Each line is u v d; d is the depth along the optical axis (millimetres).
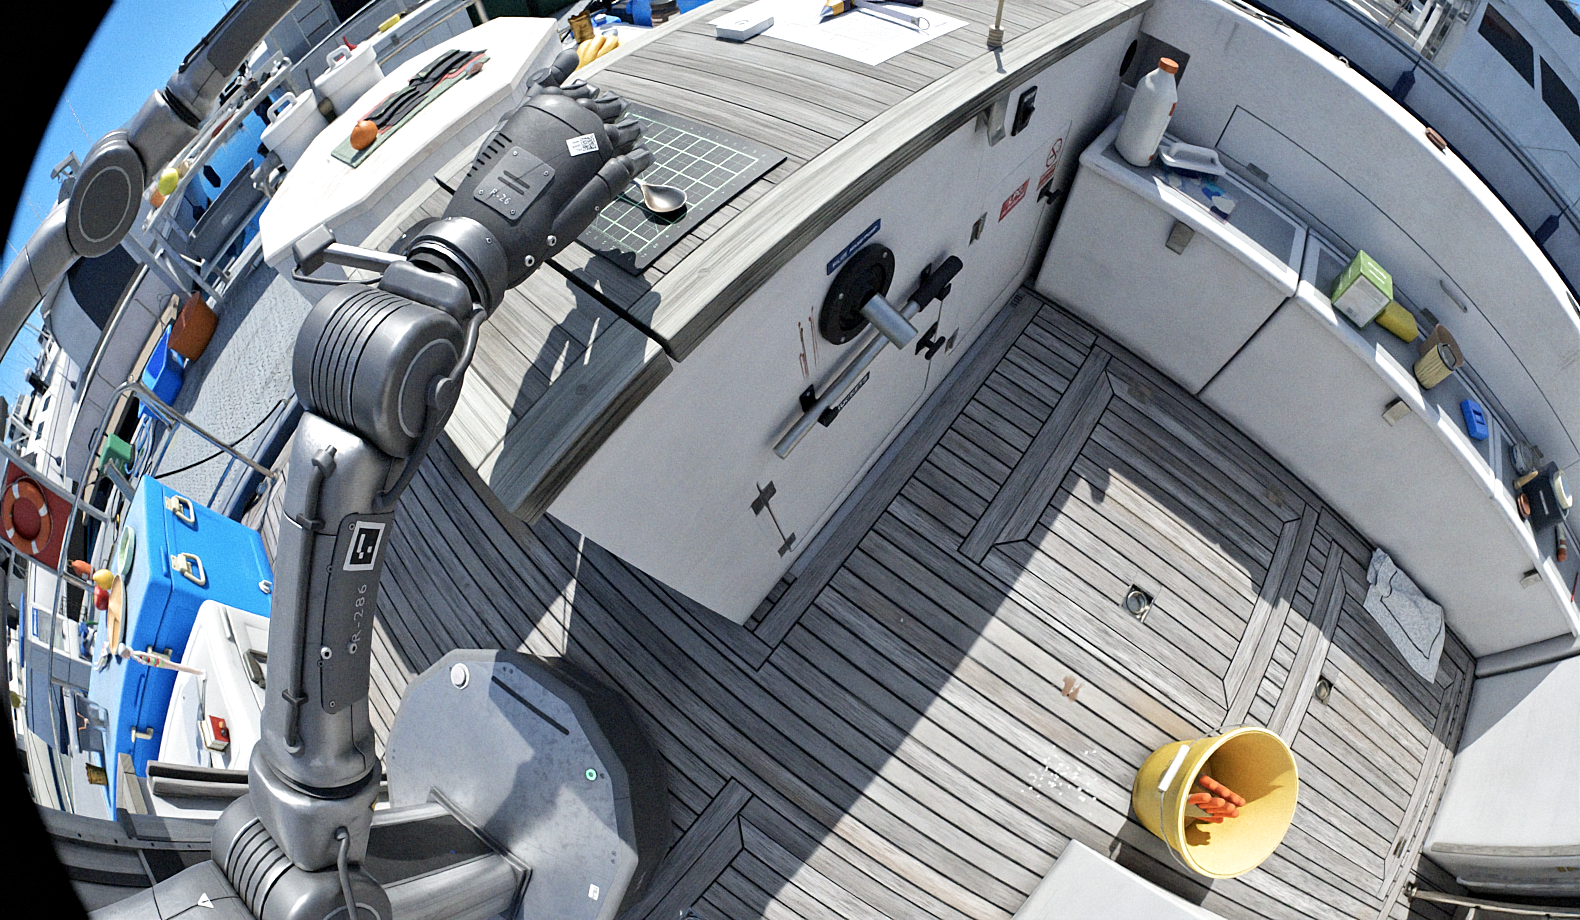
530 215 243
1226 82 827
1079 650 1070
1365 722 970
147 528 510
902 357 927
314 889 120
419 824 567
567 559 1122
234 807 117
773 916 860
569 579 1105
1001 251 1047
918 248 689
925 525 1167
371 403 165
